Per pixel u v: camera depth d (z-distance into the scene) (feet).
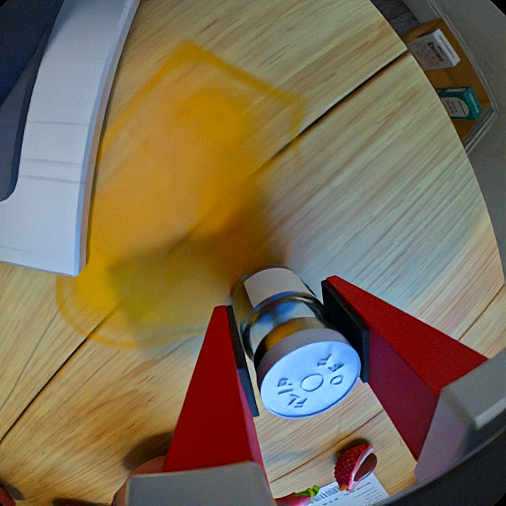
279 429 0.505
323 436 0.539
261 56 0.305
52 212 0.286
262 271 0.366
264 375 0.241
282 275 0.350
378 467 0.658
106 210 0.333
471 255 0.456
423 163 0.382
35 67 0.220
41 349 0.376
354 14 0.296
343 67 0.322
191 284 0.381
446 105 2.500
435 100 0.352
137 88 0.295
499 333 0.567
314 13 0.292
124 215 0.339
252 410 0.250
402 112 0.352
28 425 0.423
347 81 0.329
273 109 0.329
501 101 2.291
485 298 0.505
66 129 0.261
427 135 0.369
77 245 0.305
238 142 0.334
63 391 0.407
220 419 0.177
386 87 0.338
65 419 0.427
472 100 2.164
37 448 0.448
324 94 0.331
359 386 0.502
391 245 0.415
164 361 0.414
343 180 0.371
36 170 0.267
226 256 0.377
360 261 0.414
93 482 0.505
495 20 1.449
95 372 0.403
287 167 0.355
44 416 0.420
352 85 0.332
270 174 0.355
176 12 0.269
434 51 2.197
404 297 0.451
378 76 0.333
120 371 0.409
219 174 0.343
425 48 2.270
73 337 0.379
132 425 0.450
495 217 1.850
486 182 2.131
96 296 0.364
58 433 0.438
